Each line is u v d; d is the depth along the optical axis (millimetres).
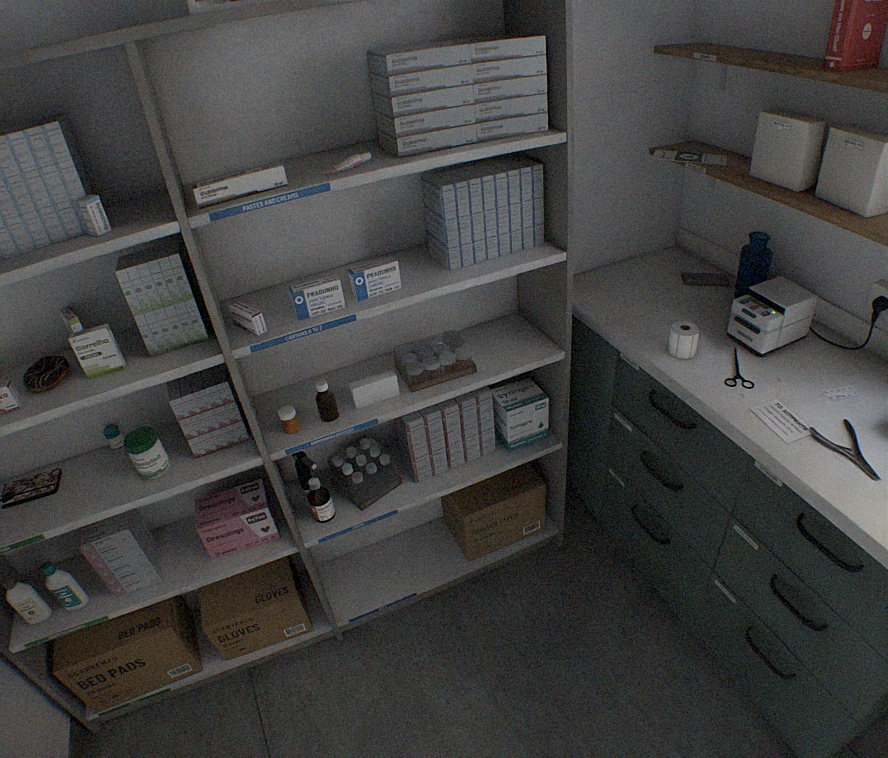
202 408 1352
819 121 1260
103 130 1121
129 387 1167
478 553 2002
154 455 1338
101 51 1045
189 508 1702
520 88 1228
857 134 1156
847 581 1068
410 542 2101
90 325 1314
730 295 1699
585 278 1854
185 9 1087
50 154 964
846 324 1456
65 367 1200
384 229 1517
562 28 1163
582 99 1574
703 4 1532
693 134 1763
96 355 1173
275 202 1107
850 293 1431
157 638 1576
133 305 1166
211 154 1244
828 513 1051
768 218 1608
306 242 1447
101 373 1198
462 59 1149
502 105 1234
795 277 1587
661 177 1832
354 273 1309
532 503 1975
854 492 1053
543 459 2023
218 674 1788
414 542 2099
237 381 1266
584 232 1819
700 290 1736
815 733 1263
